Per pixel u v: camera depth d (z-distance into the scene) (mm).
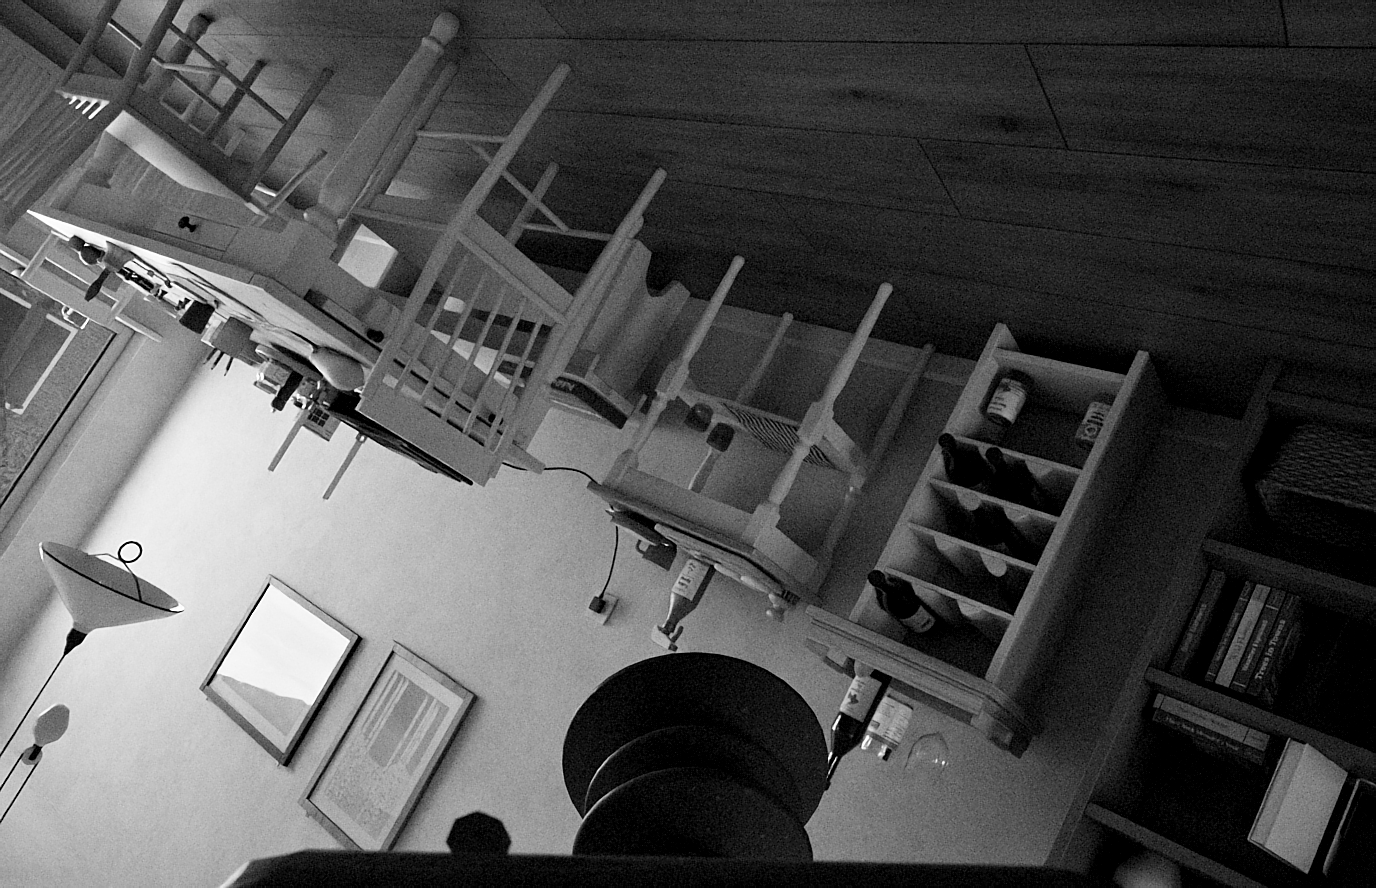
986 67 1694
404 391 2617
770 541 2525
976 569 2432
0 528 4676
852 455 2676
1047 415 2589
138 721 4001
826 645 2292
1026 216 2031
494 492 3532
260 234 2419
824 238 2552
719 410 2831
